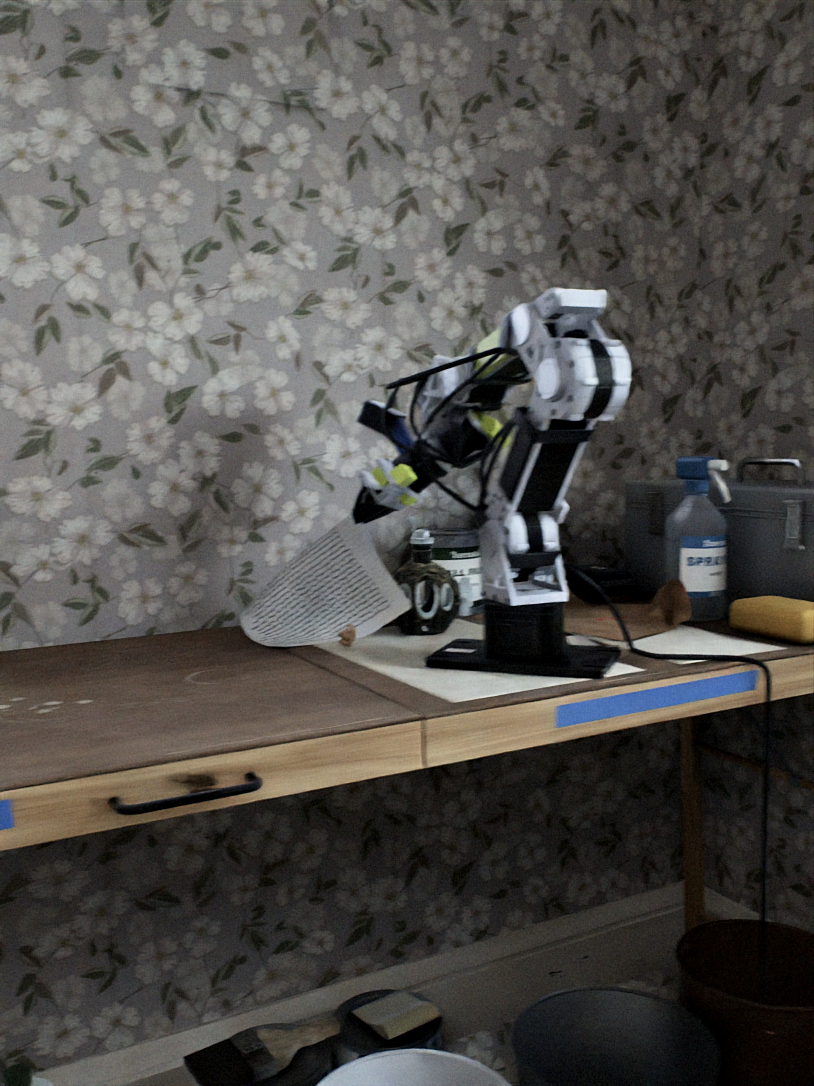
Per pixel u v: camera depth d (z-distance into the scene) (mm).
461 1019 1762
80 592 1410
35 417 1362
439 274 1636
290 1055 1436
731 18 1790
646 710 1133
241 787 876
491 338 1167
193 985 1541
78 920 1449
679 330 1888
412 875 1712
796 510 1390
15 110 1317
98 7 1355
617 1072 1494
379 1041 1493
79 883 1445
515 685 1103
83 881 1447
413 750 992
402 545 1647
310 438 1554
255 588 1533
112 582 1430
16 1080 1331
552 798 1841
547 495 1163
